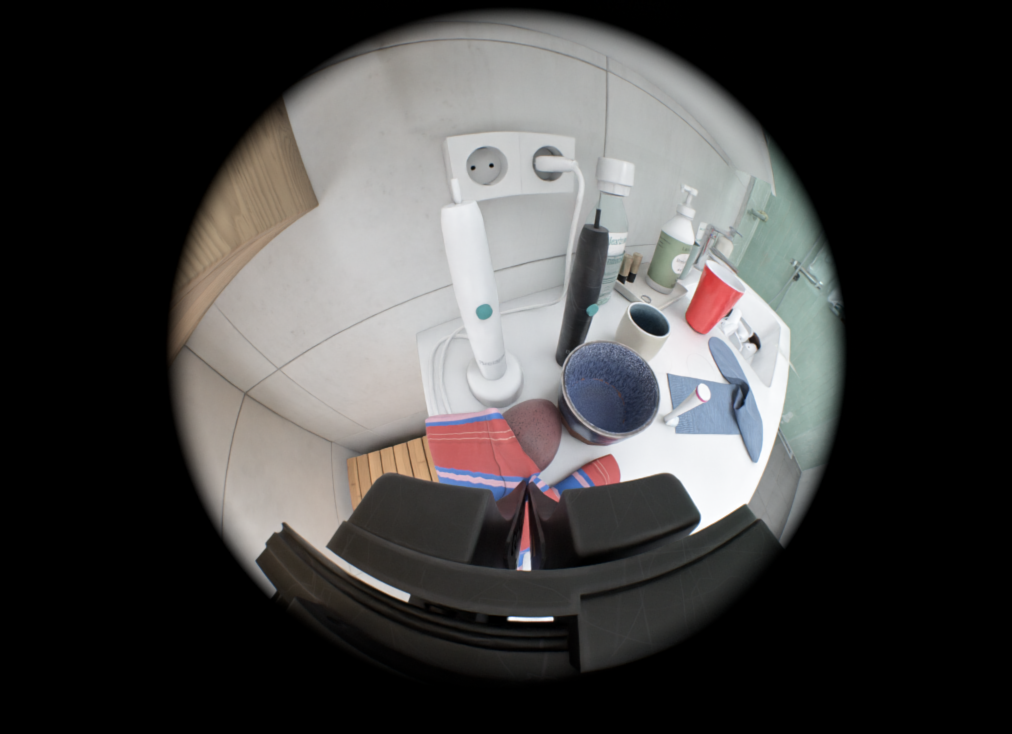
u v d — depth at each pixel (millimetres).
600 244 113
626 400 174
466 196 146
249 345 136
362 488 360
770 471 425
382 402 375
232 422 115
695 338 239
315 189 93
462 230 86
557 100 103
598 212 102
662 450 155
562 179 158
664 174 201
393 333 271
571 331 181
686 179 211
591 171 188
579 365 179
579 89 90
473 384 201
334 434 386
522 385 209
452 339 272
